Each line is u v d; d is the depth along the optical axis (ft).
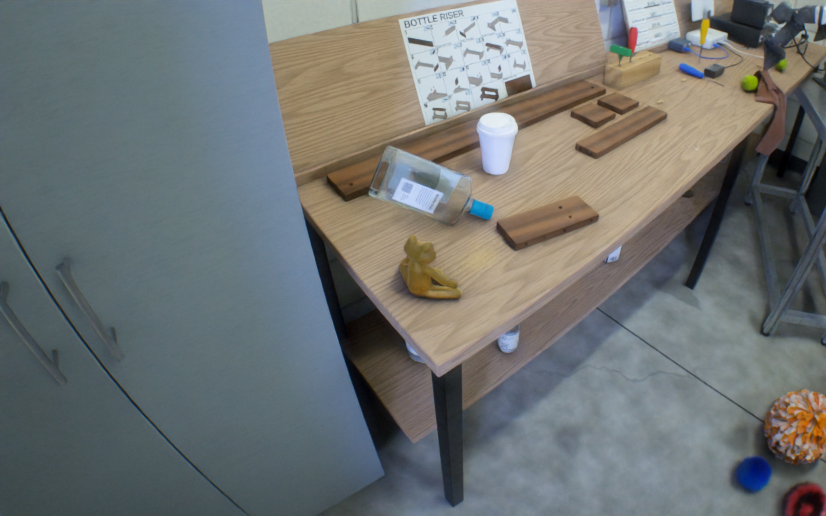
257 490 2.577
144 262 1.614
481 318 2.277
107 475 1.733
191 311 1.833
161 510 2.059
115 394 1.670
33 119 1.170
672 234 5.967
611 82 4.951
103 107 1.333
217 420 2.139
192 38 1.468
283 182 1.934
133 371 1.709
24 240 1.244
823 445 3.115
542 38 4.789
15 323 1.166
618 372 4.802
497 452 4.013
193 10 1.433
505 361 4.328
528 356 4.374
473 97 4.268
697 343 5.054
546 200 3.174
